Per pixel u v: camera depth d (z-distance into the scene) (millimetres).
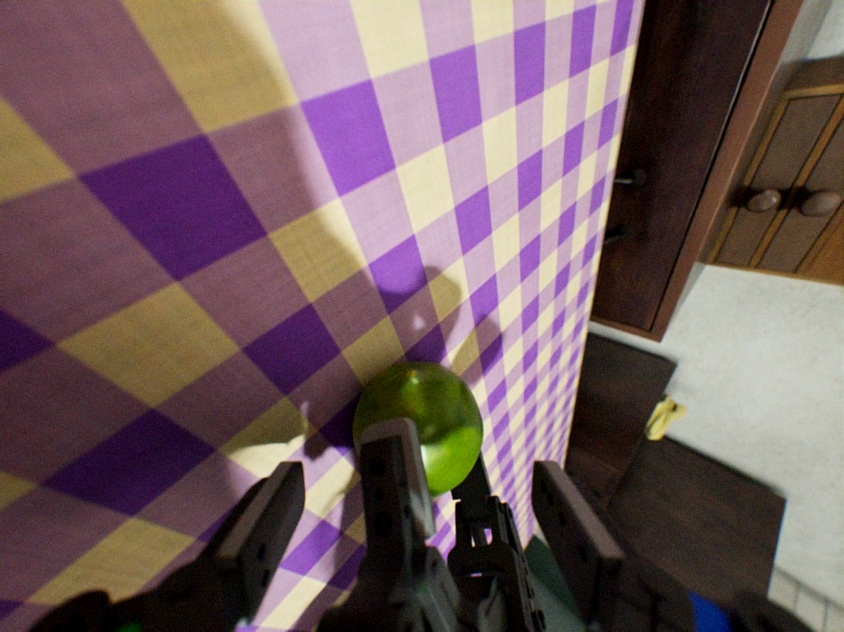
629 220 396
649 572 62
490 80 139
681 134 314
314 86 91
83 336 76
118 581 103
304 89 90
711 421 983
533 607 144
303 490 107
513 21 136
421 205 137
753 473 985
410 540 86
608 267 454
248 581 72
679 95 298
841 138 363
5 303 66
